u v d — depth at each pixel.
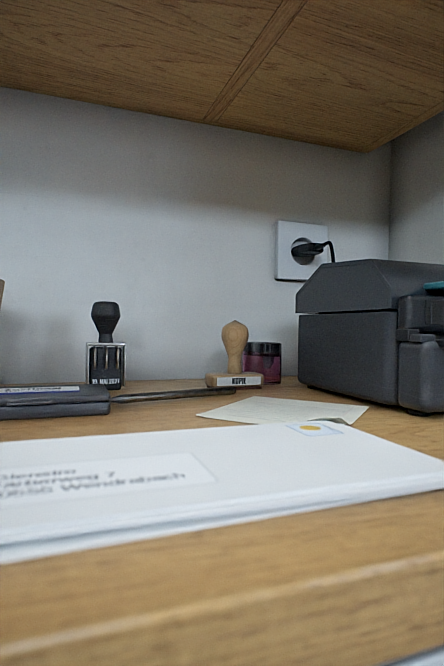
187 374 0.584
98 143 0.538
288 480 0.179
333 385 0.444
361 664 0.126
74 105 0.527
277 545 0.139
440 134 0.599
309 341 0.488
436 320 0.362
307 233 0.630
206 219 0.588
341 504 0.172
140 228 0.558
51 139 0.519
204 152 0.585
